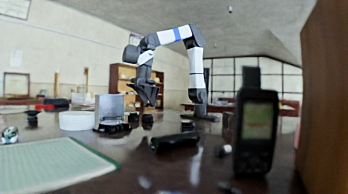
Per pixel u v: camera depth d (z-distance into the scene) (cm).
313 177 12.8
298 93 629.0
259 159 19.6
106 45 406.9
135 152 30.4
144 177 20.8
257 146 19.9
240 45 595.0
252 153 20.0
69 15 303.2
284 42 454.2
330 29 10.2
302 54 20.3
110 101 60.5
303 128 19.4
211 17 381.3
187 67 855.4
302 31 19.0
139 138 40.6
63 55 303.9
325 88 12.4
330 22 10.0
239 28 434.0
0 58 190.8
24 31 223.2
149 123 62.3
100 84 398.2
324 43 11.9
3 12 181.4
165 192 17.4
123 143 35.6
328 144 10.8
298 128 29.6
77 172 18.8
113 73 411.3
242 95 20.3
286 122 63.2
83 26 339.6
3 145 23.2
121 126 47.6
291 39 427.3
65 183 16.0
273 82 690.1
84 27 342.4
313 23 14.2
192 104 325.3
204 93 76.3
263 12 322.2
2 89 191.8
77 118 43.8
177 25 443.3
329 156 10.2
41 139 31.4
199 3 317.3
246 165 20.0
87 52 357.7
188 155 29.8
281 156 26.6
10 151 20.4
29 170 16.4
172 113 96.6
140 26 449.8
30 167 17.2
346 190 6.7
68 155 23.9
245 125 20.5
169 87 701.3
